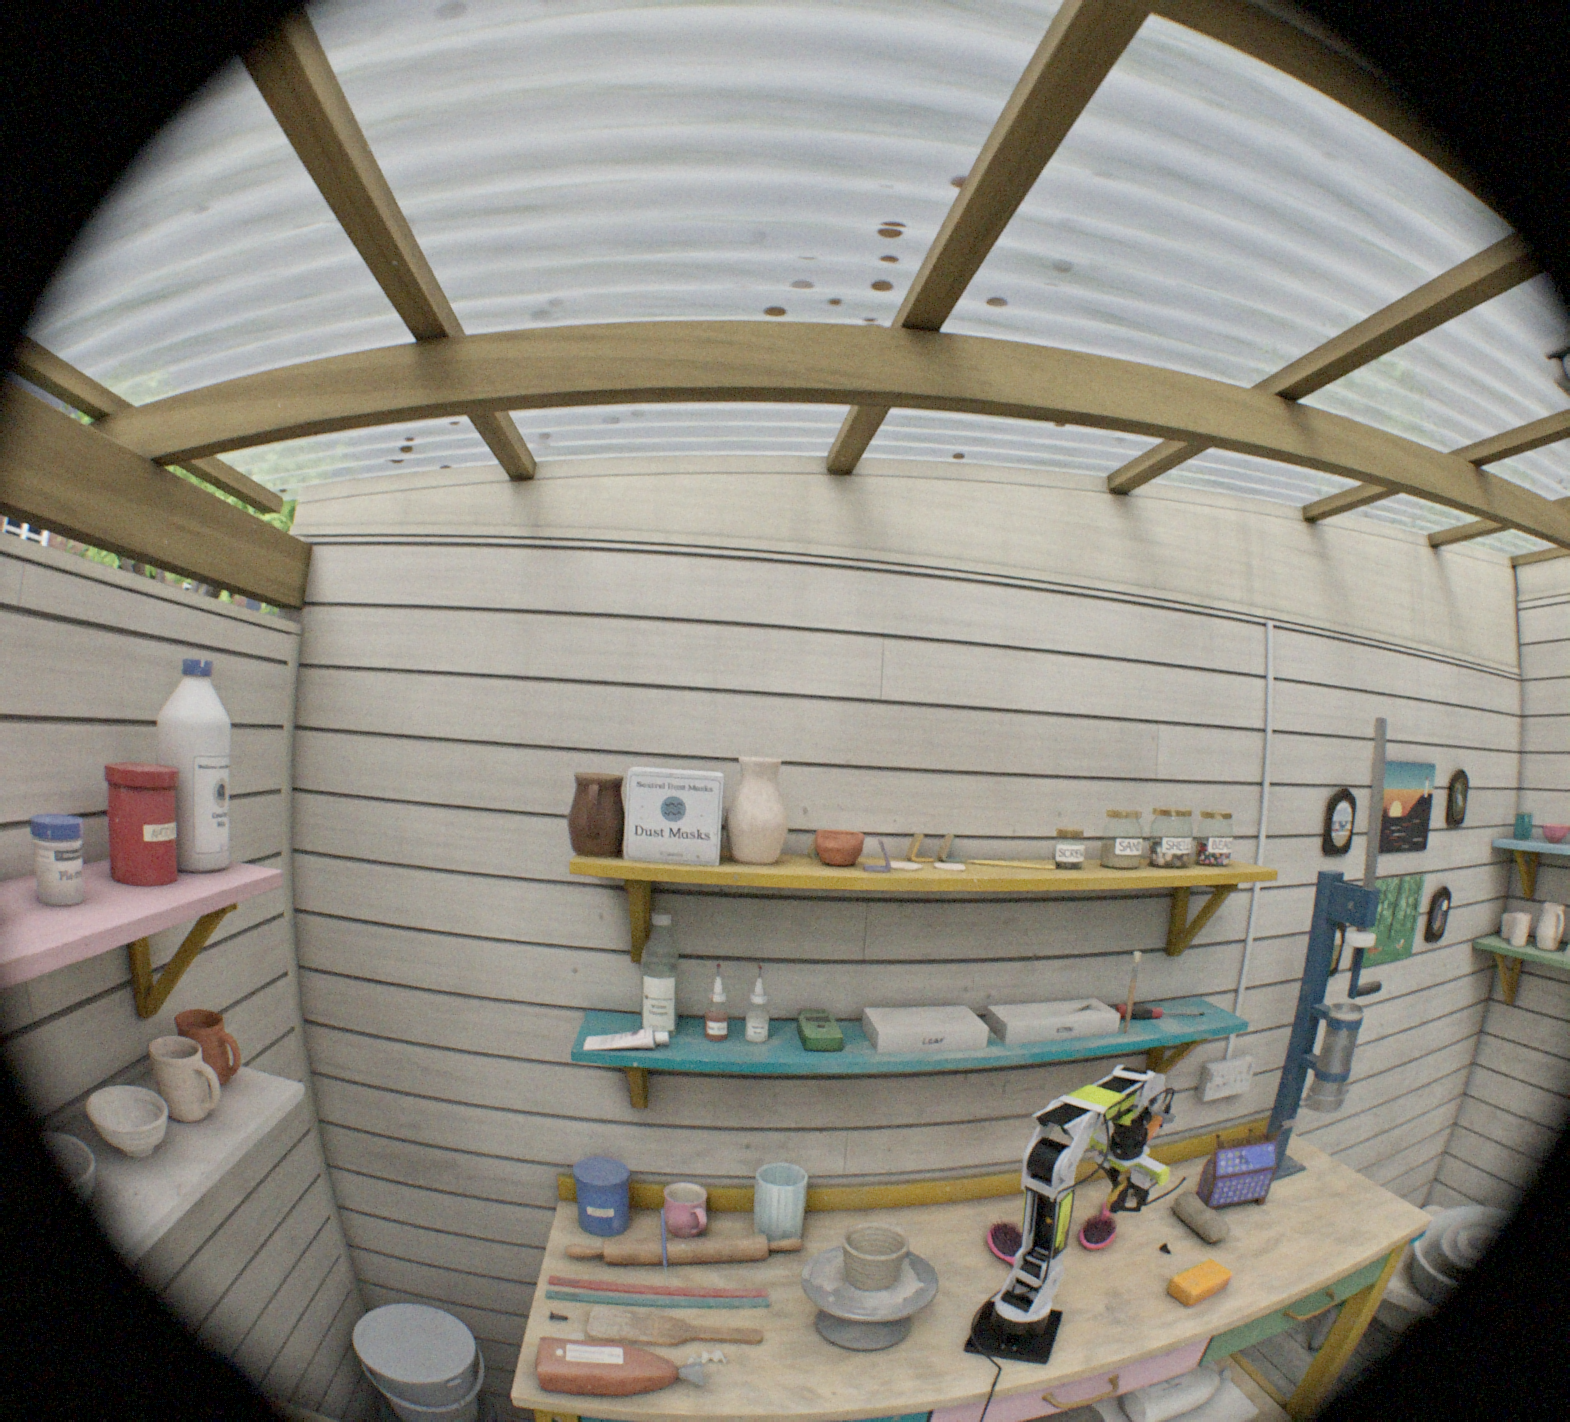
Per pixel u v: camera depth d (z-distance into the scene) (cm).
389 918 131.2
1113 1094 101.4
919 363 87.3
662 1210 120.4
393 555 132.9
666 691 139.2
